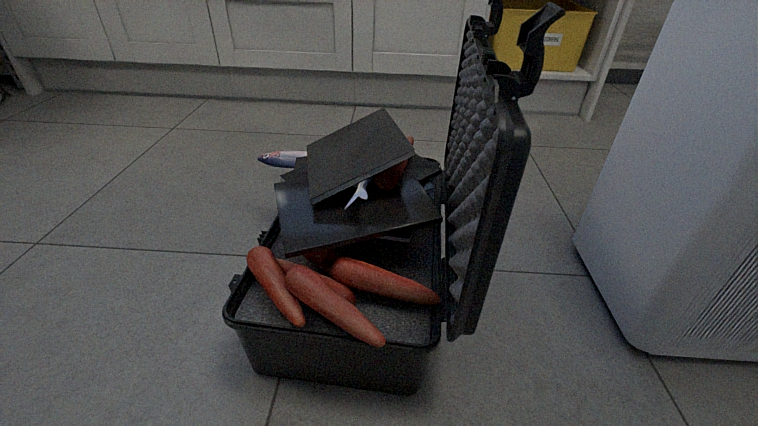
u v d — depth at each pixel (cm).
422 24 129.1
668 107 57.0
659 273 56.9
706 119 49.9
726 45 47.5
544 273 78.8
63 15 133.8
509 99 36.2
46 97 150.8
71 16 133.8
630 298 63.3
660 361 63.0
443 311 51.4
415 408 55.6
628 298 63.8
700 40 51.7
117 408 54.5
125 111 141.6
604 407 56.5
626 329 63.8
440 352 63.2
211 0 127.7
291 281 49.2
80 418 53.2
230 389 57.2
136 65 148.3
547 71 140.2
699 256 50.9
